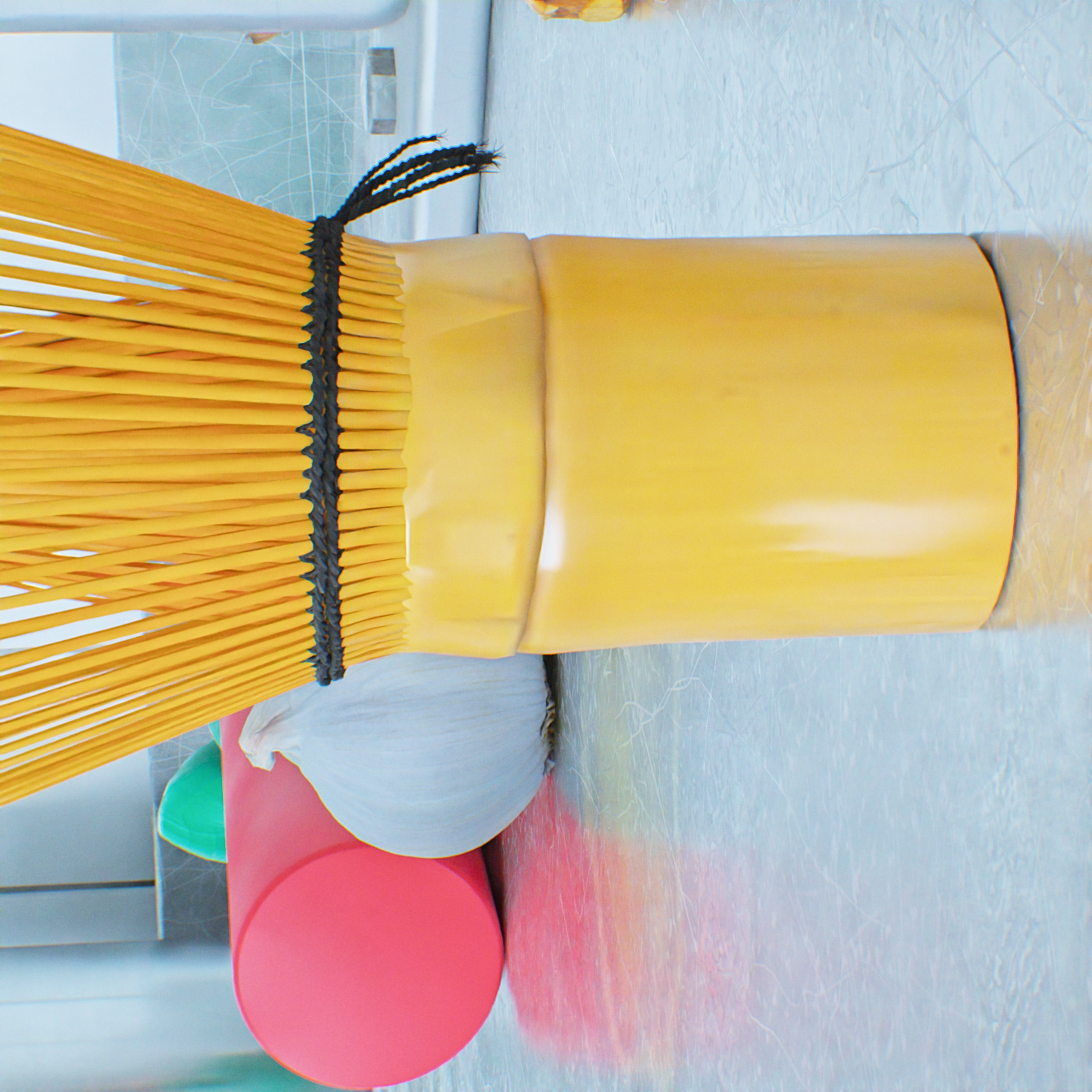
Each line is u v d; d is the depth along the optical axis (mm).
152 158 926
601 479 196
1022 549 201
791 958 284
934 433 199
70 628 1110
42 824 1194
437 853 468
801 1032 281
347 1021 562
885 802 244
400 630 201
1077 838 189
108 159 201
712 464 197
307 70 908
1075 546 188
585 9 369
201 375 189
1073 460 188
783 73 277
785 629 207
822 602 204
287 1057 562
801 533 200
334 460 192
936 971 228
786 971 287
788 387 198
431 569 197
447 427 195
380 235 887
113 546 199
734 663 311
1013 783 204
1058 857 194
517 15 499
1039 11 193
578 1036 453
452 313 197
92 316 187
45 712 190
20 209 189
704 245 207
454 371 195
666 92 344
